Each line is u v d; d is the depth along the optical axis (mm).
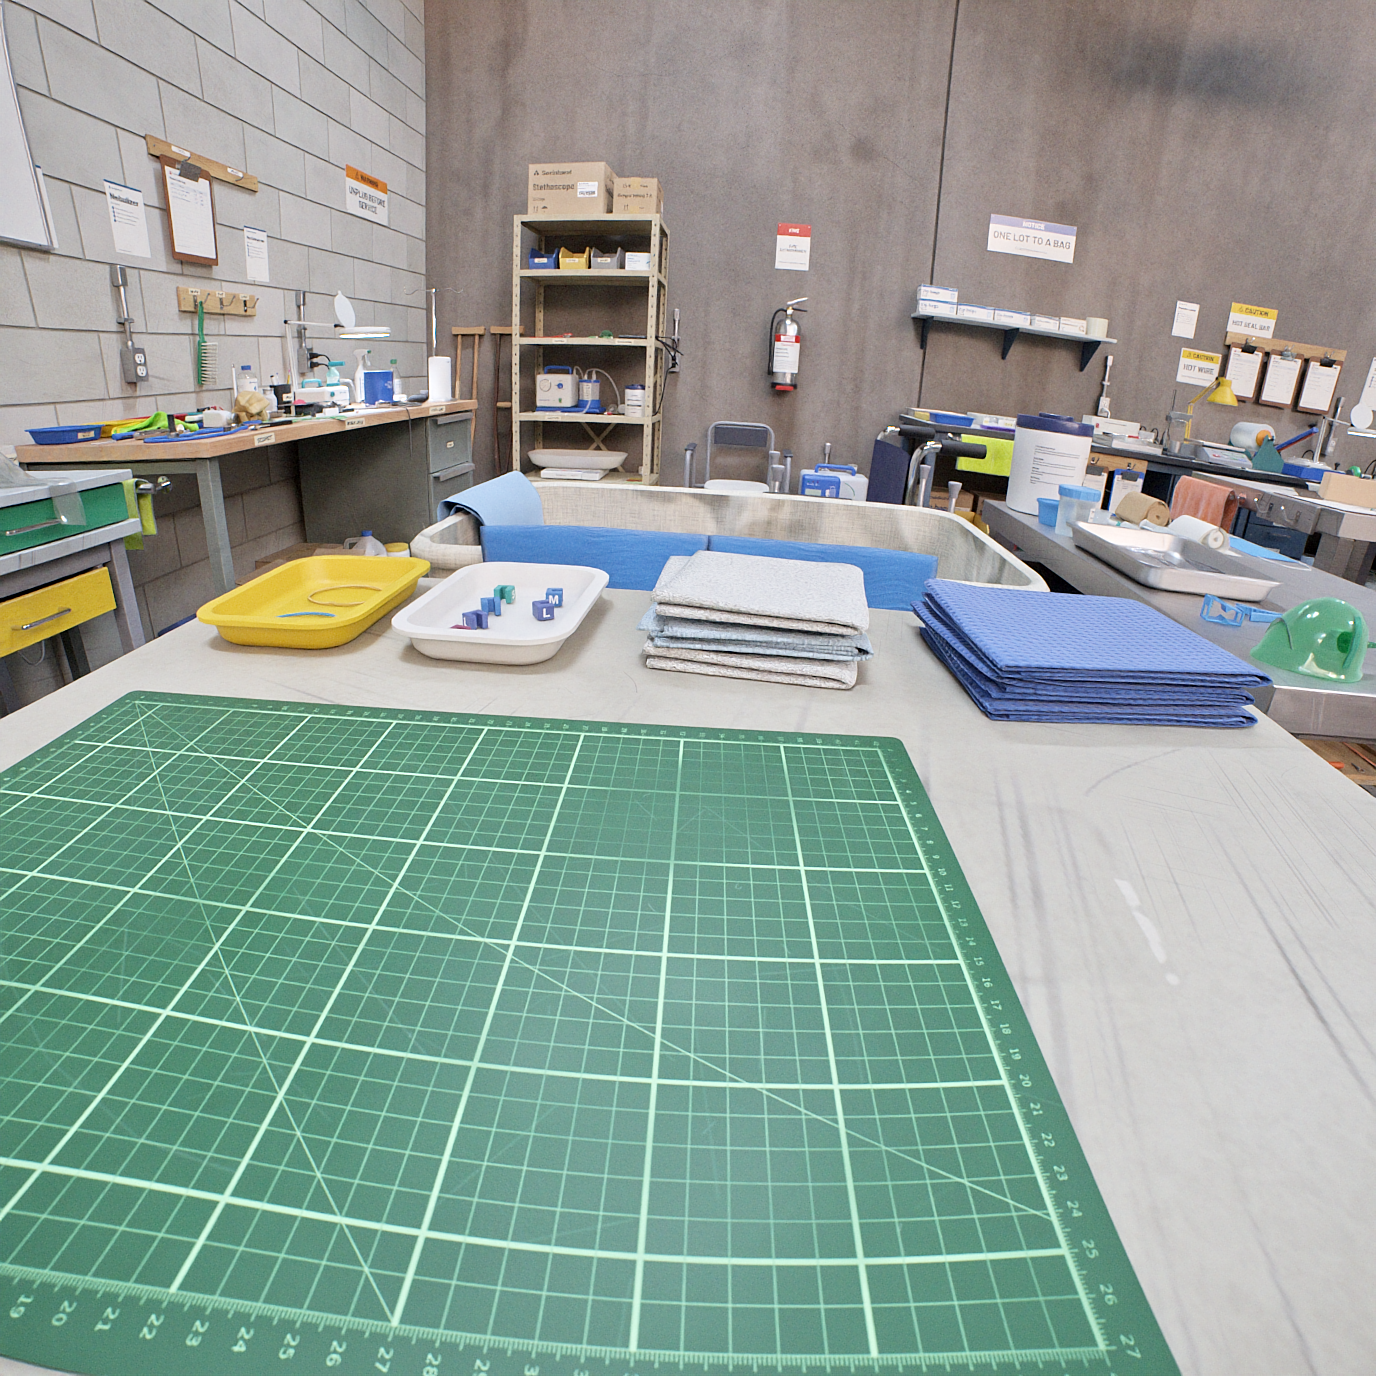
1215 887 270
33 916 214
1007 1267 138
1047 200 3411
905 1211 152
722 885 266
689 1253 142
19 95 1466
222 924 224
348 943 224
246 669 425
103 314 1795
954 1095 183
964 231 3533
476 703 400
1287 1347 123
